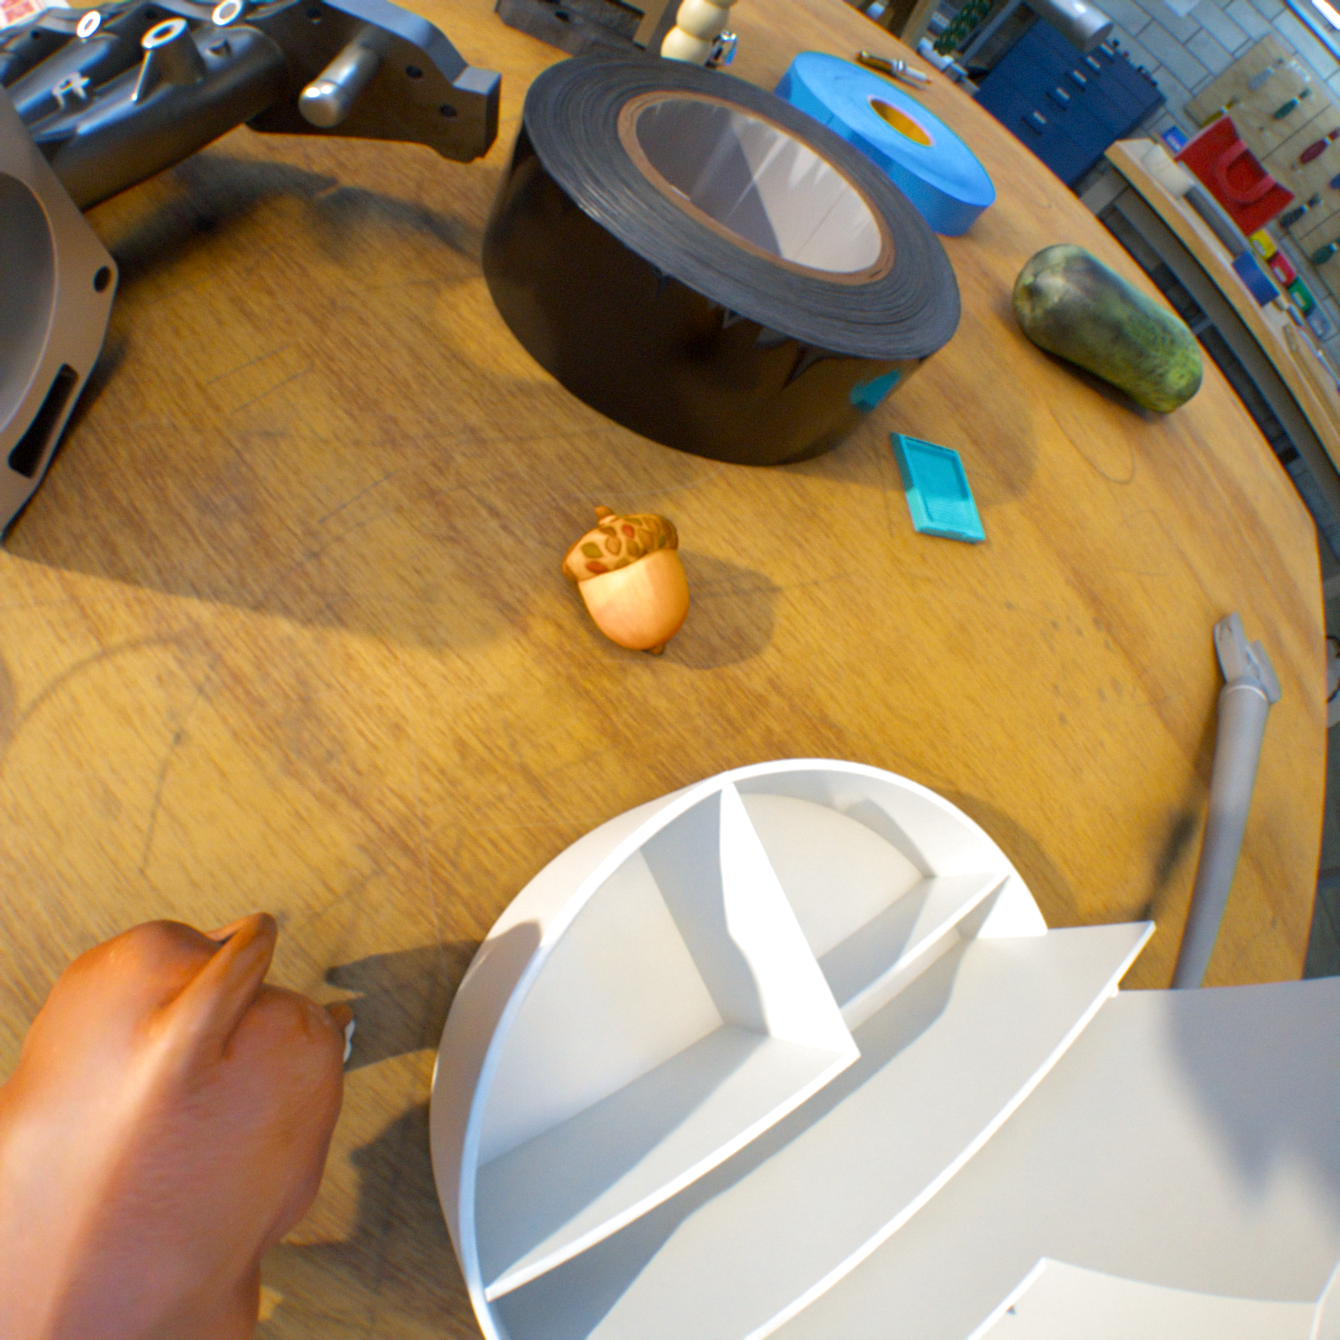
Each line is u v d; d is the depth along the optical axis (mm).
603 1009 128
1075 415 291
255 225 152
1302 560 426
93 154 88
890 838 163
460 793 133
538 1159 104
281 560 132
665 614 142
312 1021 61
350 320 155
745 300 139
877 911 158
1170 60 2277
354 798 125
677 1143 93
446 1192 84
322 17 102
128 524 120
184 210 145
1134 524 282
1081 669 226
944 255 189
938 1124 96
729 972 125
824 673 177
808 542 189
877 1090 116
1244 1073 79
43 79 83
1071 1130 95
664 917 138
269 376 142
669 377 157
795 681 173
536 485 161
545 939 88
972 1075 105
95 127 84
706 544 175
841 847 160
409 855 126
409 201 175
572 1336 76
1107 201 944
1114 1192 75
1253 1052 82
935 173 274
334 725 127
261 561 130
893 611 194
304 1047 58
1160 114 2583
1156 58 2330
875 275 165
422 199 177
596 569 138
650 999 132
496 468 158
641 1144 97
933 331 167
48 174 73
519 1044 119
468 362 164
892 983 154
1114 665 237
